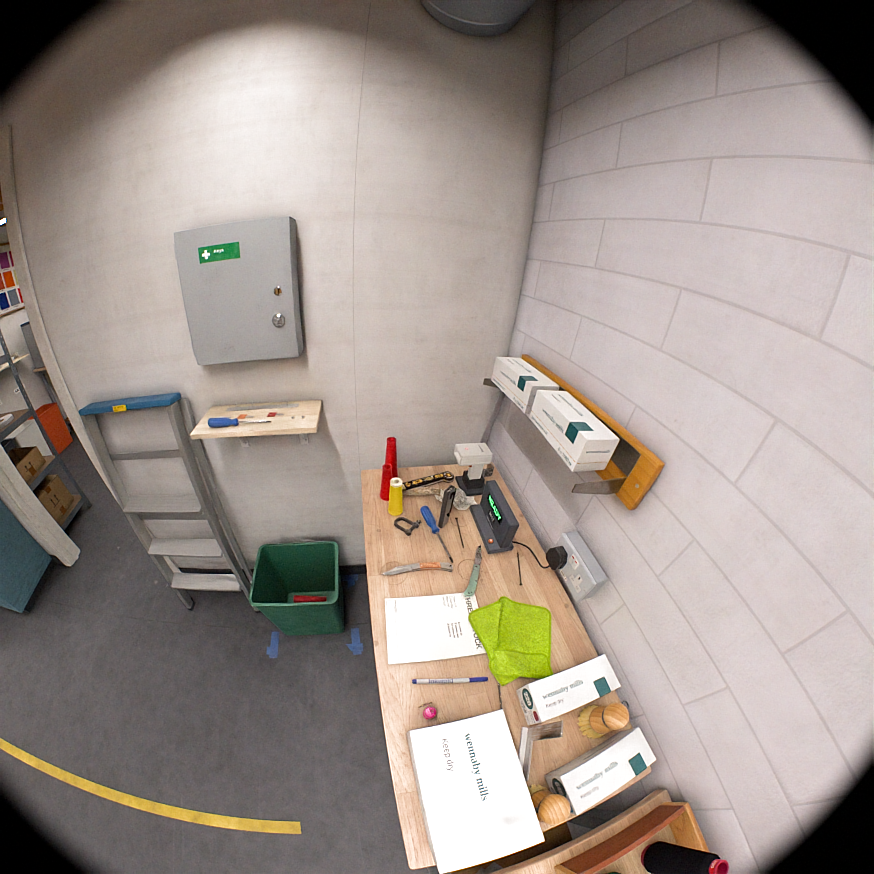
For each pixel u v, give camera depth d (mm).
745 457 271
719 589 291
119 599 1097
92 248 452
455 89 446
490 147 552
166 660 941
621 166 367
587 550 591
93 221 411
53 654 692
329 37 313
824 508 162
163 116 327
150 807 397
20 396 1525
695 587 333
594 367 564
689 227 289
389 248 686
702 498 338
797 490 198
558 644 538
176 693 835
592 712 383
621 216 411
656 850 143
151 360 696
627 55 224
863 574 104
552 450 736
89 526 1407
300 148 487
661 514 414
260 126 427
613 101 310
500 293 809
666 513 404
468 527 811
